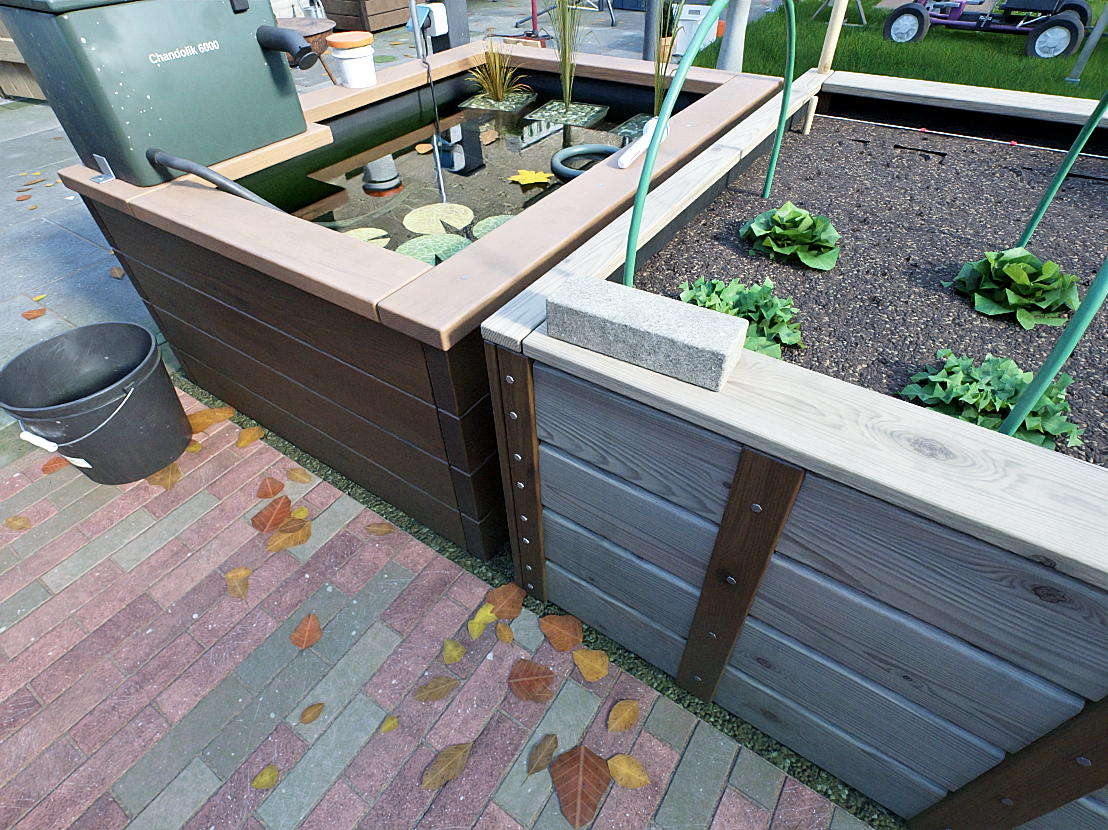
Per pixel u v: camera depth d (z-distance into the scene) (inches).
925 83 52.20
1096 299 17.81
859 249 36.26
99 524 46.79
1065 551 16.94
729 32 120.96
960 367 25.64
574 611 39.21
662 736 34.33
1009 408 24.56
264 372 46.10
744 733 34.36
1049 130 48.99
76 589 42.52
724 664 31.59
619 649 38.24
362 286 31.13
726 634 29.68
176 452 51.45
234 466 51.13
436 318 28.71
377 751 34.12
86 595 42.14
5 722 35.84
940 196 41.86
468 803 32.10
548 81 71.09
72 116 41.39
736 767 33.01
